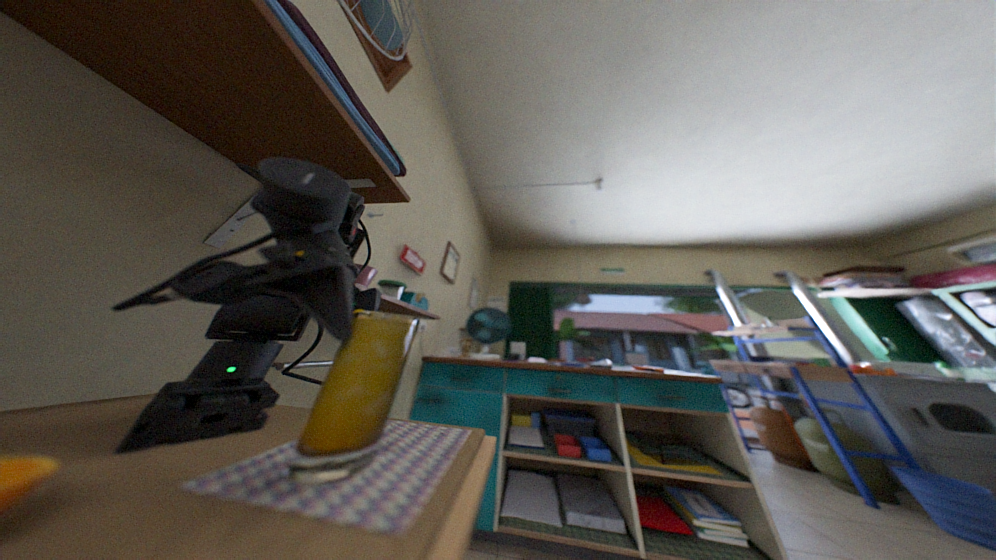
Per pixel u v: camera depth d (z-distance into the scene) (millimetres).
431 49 1193
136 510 111
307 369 563
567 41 1138
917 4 956
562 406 1372
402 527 110
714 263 2928
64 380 266
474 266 2311
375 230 798
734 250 3001
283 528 106
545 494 1026
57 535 95
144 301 176
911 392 1472
